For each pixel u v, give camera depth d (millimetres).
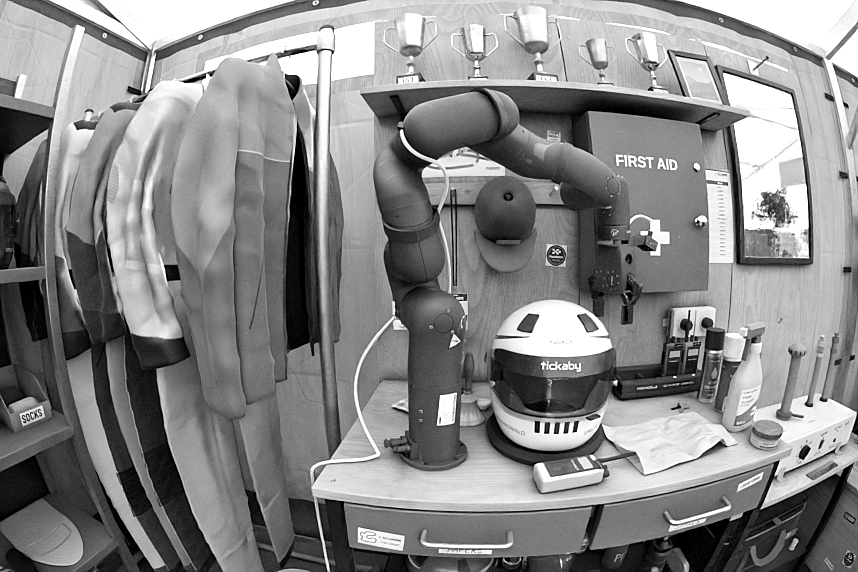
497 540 500
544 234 993
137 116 583
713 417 613
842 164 774
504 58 967
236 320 575
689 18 899
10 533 441
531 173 639
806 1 562
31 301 676
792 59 796
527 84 789
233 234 556
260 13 1167
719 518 426
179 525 767
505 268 932
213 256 524
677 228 785
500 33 961
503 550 500
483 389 987
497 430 696
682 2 881
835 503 453
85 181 610
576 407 725
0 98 390
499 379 698
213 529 695
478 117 526
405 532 525
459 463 617
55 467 805
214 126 535
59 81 552
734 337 607
